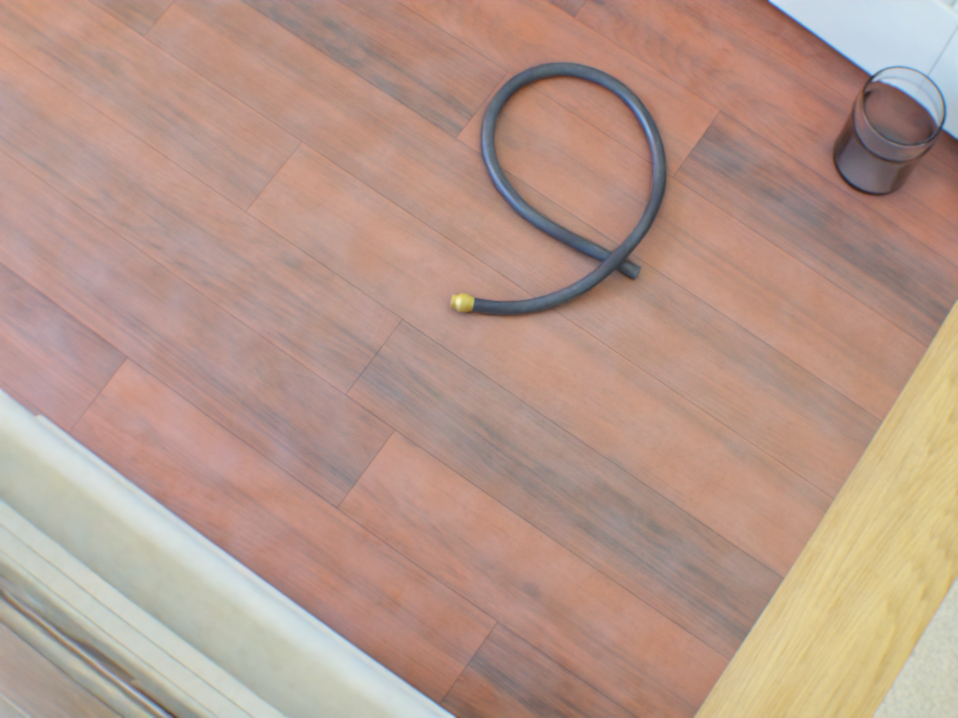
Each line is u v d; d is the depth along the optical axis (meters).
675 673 1.528
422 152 1.683
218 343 1.611
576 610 1.544
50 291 1.622
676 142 1.698
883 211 1.683
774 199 1.682
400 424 1.593
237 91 1.697
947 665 1.539
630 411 1.606
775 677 1.527
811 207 1.681
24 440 0.373
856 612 1.549
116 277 1.629
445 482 1.577
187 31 1.717
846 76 1.731
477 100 1.704
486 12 1.737
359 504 1.567
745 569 1.562
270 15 1.726
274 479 1.572
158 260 1.636
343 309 1.627
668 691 1.523
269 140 1.681
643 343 1.628
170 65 1.704
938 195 1.692
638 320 1.635
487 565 1.554
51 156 1.667
